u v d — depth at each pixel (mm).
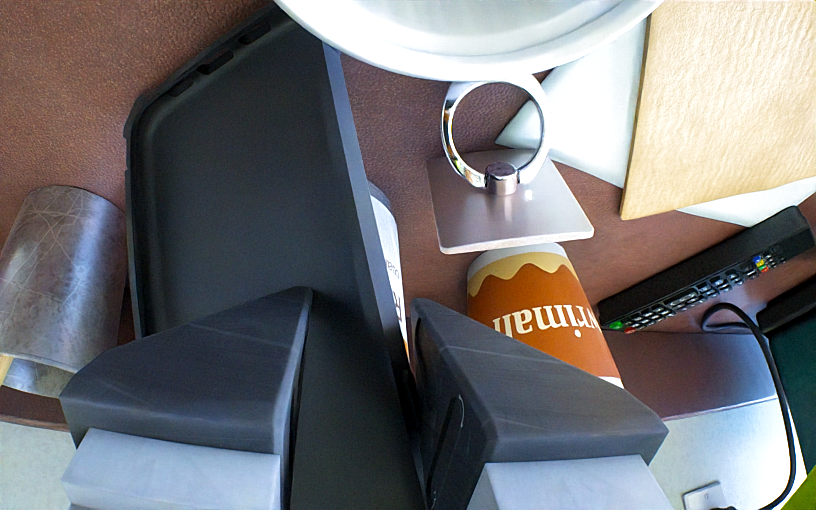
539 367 71
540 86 145
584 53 88
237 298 116
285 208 112
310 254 107
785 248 243
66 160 158
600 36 85
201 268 123
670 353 413
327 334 102
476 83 145
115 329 176
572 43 87
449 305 312
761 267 260
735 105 157
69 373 184
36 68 119
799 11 115
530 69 91
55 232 158
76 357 145
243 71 126
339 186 94
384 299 91
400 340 91
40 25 107
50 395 176
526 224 141
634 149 178
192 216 127
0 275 142
